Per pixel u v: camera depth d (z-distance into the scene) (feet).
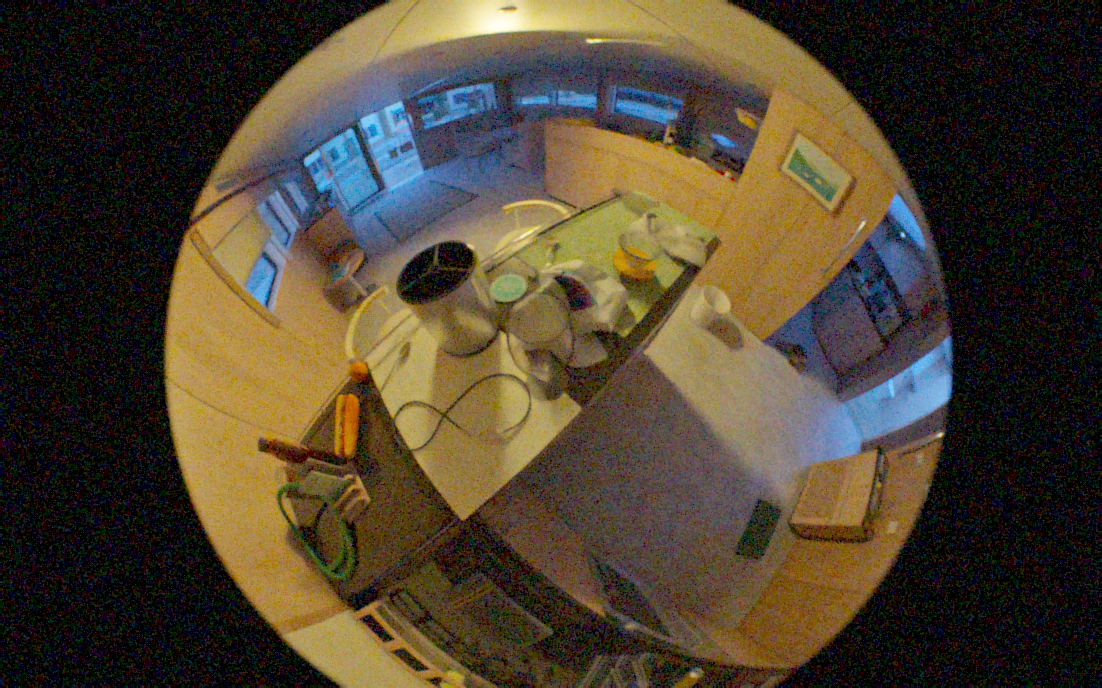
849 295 3.507
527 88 9.045
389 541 0.963
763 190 2.804
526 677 0.585
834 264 2.288
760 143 2.045
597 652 0.760
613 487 3.981
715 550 3.158
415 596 0.938
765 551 2.842
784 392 4.673
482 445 1.295
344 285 6.547
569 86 7.745
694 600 2.612
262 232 1.613
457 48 1.473
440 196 8.973
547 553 1.779
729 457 4.083
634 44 1.597
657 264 1.943
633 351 1.573
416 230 7.643
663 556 3.264
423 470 1.211
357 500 0.976
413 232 7.596
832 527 1.551
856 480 1.598
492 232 7.219
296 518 0.827
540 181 9.139
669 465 4.118
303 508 0.902
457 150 11.741
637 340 1.606
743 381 4.862
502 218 7.617
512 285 1.803
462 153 11.717
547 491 3.965
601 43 1.884
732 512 3.511
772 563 2.597
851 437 3.645
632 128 8.418
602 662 0.686
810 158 1.347
